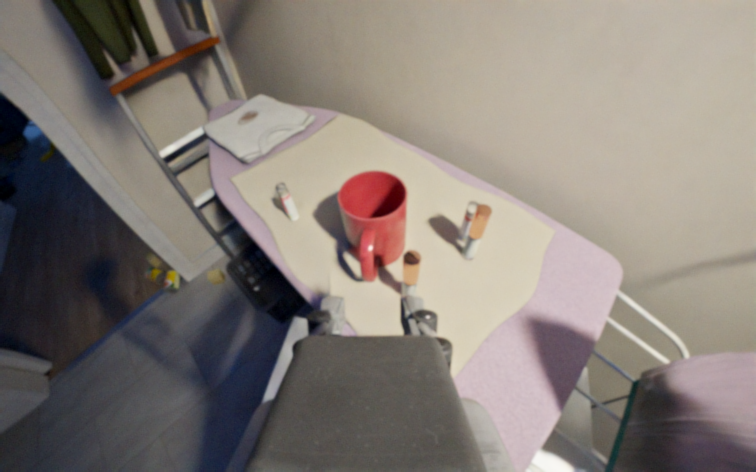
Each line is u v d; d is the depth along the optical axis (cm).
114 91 71.7
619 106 27.2
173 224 123.0
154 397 107.6
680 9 18.5
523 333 29.8
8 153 324.2
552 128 35.8
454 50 39.5
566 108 32.6
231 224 131.2
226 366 115.3
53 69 62.7
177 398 107.3
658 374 21.1
